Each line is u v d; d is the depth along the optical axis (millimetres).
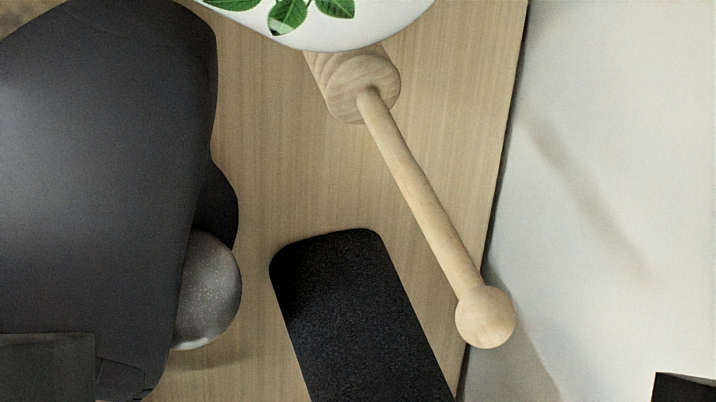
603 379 297
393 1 238
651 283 264
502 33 305
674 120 244
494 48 307
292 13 233
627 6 256
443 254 225
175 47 253
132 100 246
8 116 244
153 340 268
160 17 254
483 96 318
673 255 252
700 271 242
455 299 374
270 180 314
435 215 232
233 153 304
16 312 260
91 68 245
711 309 239
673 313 256
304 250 329
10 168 244
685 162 242
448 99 315
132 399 306
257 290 342
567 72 293
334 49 248
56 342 95
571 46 288
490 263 369
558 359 325
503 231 354
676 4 235
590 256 295
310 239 332
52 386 94
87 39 247
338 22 238
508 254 352
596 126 281
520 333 352
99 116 245
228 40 279
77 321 260
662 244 257
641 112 258
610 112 273
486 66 311
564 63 293
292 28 237
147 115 247
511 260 351
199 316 281
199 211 297
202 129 254
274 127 302
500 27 303
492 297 210
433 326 380
